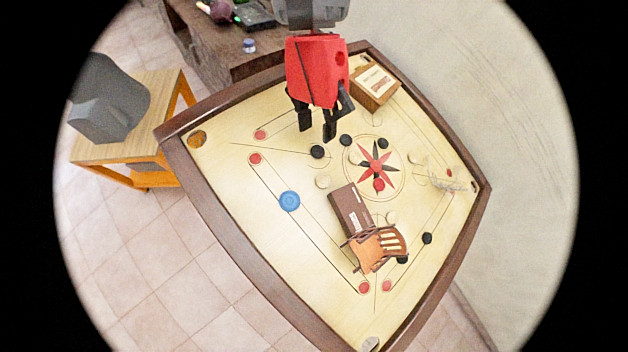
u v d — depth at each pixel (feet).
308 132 1.258
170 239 2.524
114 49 3.039
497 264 2.103
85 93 0.847
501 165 1.480
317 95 0.811
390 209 1.252
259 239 0.995
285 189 1.111
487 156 1.568
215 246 2.698
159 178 2.301
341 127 1.339
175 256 2.476
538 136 1.042
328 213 1.135
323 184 1.151
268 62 1.890
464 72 1.294
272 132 1.193
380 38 1.692
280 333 2.543
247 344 2.361
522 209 1.469
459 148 1.588
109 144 1.305
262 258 0.917
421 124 1.599
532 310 1.771
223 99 1.106
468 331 3.326
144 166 2.075
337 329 0.946
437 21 1.171
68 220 1.966
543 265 1.433
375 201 1.239
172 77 1.667
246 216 1.012
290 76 0.845
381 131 1.430
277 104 1.263
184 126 0.994
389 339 0.984
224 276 2.604
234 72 1.683
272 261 0.979
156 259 2.370
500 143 1.382
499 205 1.708
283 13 0.551
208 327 2.293
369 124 1.418
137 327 1.935
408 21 1.354
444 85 1.526
